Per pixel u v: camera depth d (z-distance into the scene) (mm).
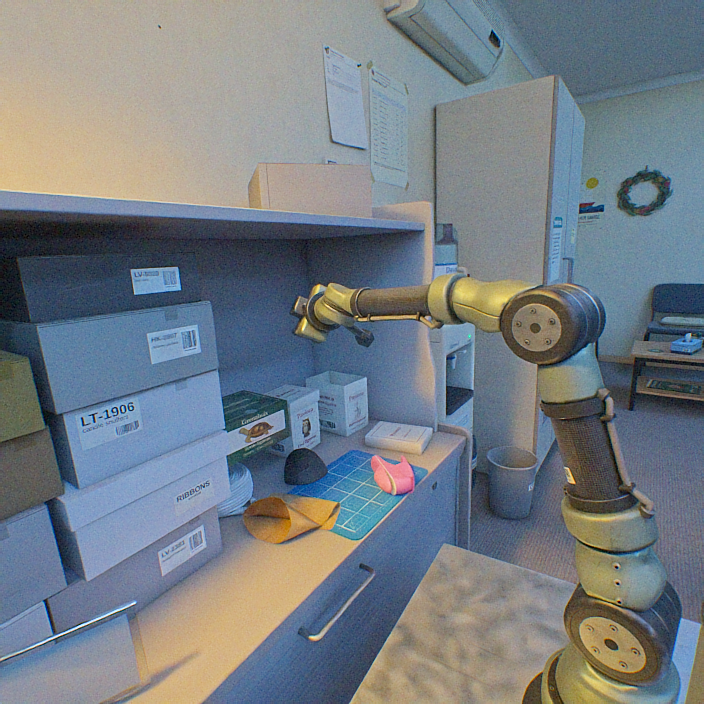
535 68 3212
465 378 1714
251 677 563
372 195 1629
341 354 1324
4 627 474
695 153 3550
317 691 729
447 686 561
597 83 3606
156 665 534
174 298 616
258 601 629
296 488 929
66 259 498
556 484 2098
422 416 1208
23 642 491
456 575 754
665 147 3650
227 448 700
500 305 409
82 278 514
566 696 431
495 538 1724
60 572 519
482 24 1857
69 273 502
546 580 734
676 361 2779
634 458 2319
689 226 3681
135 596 612
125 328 547
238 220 599
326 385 1193
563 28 2674
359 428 1232
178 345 613
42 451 497
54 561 512
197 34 971
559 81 1666
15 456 475
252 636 570
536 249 1847
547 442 2287
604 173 3937
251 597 637
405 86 1740
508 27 2608
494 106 1811
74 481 536
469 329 1606
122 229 645
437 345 1441
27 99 727
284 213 670
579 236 4172
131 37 855
